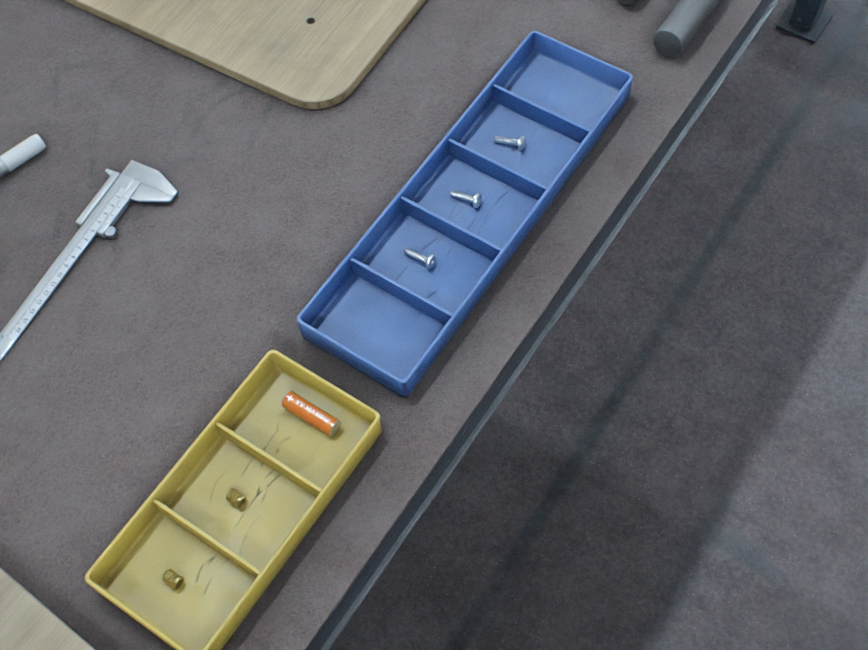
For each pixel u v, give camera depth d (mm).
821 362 1521
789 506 1421
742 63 1792
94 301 934
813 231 1627
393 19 1064
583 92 1021
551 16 1073
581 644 1347
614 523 1420
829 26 1823
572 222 953
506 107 1016
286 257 948
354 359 874
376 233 937
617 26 1063
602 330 1560
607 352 1542
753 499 1428
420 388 881
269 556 815
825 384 1504
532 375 1530
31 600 791
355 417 867
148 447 866
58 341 916
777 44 1809
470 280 925
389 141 1006
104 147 1016
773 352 1531
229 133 1018
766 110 1742
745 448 1463
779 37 1816
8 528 837
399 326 906
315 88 1025
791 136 1715
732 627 1349
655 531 1413
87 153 1014
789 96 1754
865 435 1465
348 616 834
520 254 939
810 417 1481
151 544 823
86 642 782
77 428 876
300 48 1050
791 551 1392
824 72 1775
